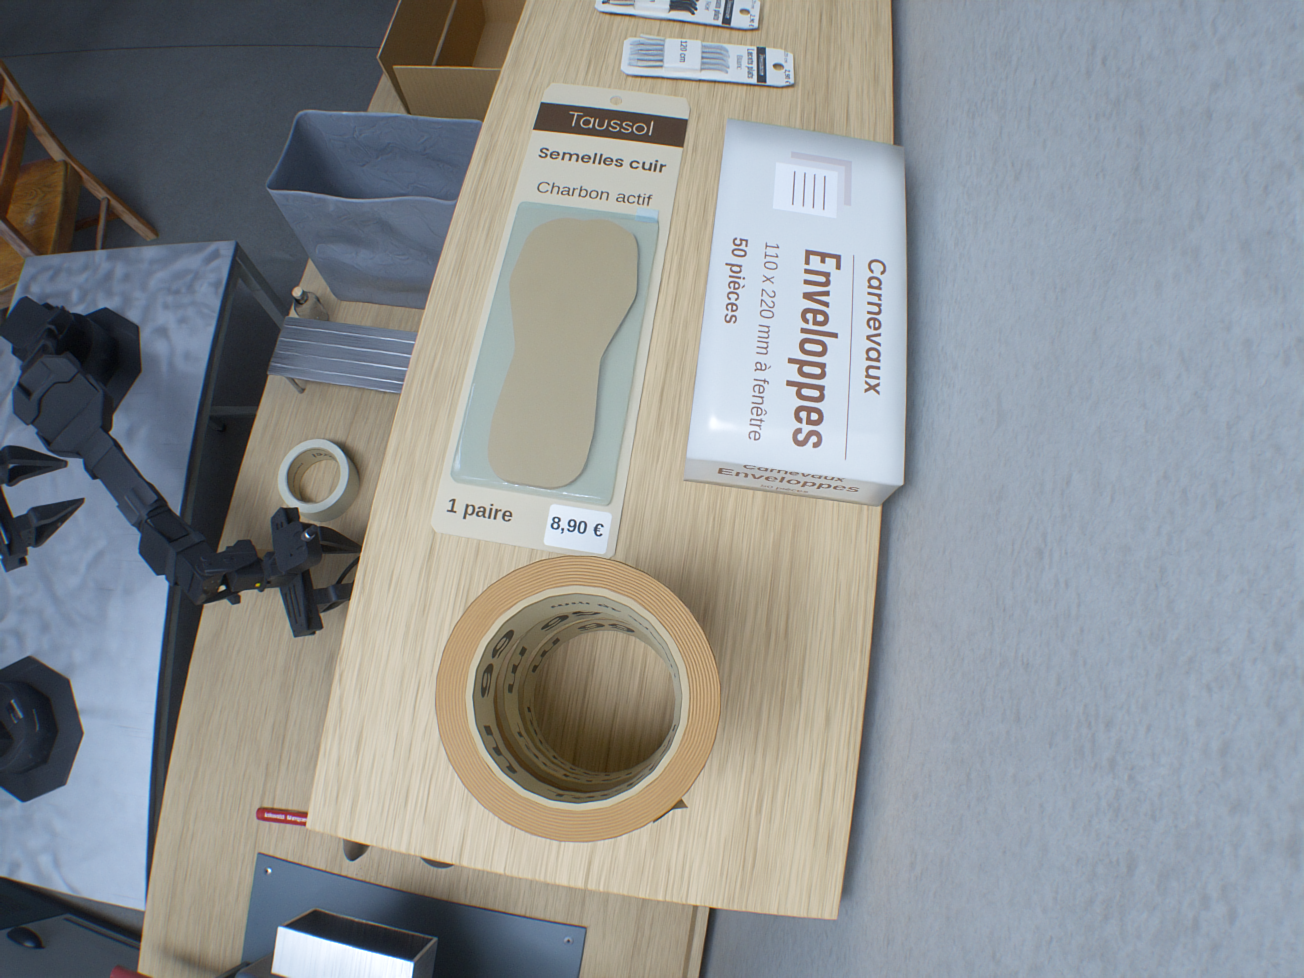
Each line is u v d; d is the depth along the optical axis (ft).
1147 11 0.729
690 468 1.448
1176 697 0.586
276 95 8.029
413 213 3.108
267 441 3.661
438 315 1.619
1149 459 0.691
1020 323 1.052
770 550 1.483
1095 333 0.830
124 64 8.252
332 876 3.040
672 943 3.020
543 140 1.760
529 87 1.819
